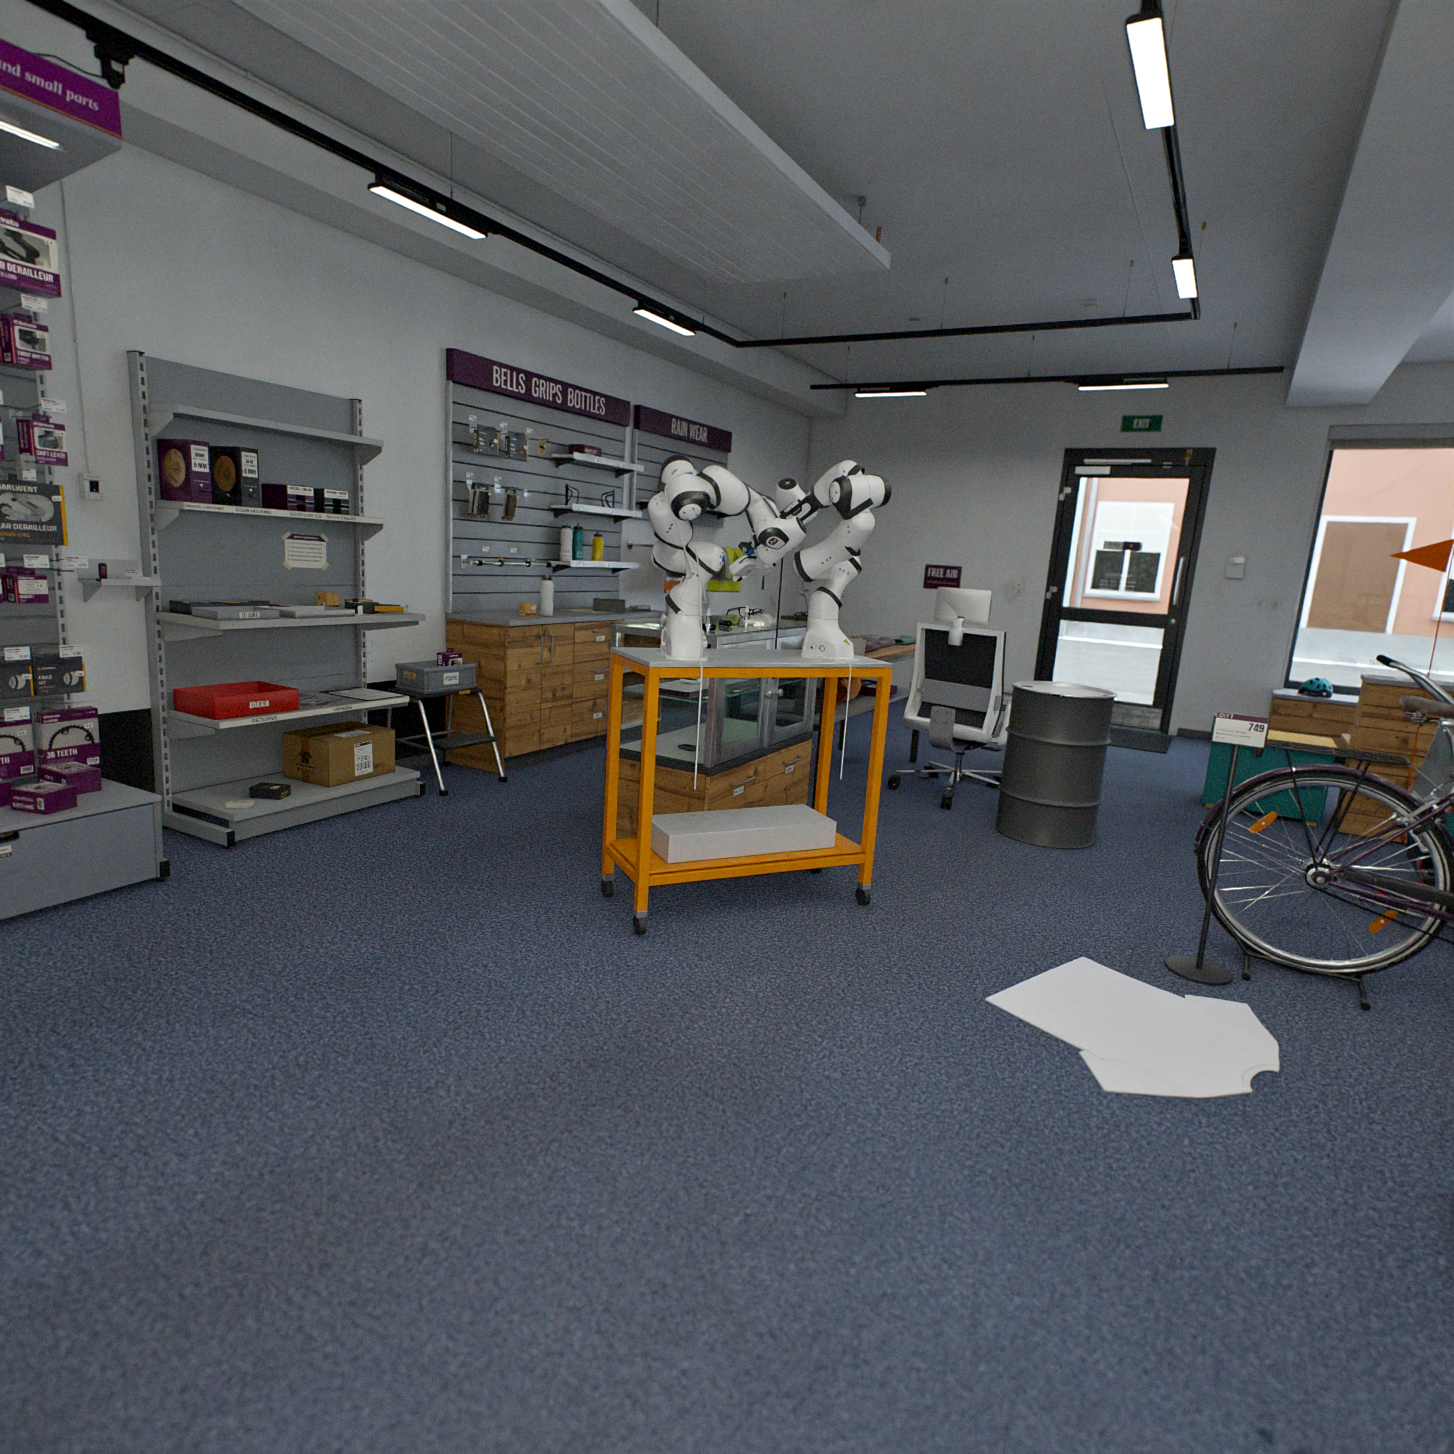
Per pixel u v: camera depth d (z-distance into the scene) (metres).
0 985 2.525
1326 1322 1.678
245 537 3.941
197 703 3.652
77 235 3.297
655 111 2.905
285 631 4.168
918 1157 2.030
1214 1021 2.730
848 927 3.243
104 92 2.771
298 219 3.990
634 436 6.291
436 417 4.787
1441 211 3.259
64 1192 1.789
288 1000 2.521
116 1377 1.425
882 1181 1.945
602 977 2.755
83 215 3.305
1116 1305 1.672
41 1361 1.447
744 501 2.836
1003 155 3.587
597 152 3.229
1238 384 7.080
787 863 3.258
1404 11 2.162
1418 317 4.514
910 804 4.927
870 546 8.654
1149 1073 2.428
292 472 4.087
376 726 4.375
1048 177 3.764
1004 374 7.607
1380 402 6.689
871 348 6.949
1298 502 6.995
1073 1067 2.439
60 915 2.966
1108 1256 1.786
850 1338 1.559
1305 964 3.124
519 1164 1.924
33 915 2.956
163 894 3.167
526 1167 1.917
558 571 5.768
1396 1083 2.489
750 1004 2.650
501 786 4.759
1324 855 2.993
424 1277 1.628
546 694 5.193
